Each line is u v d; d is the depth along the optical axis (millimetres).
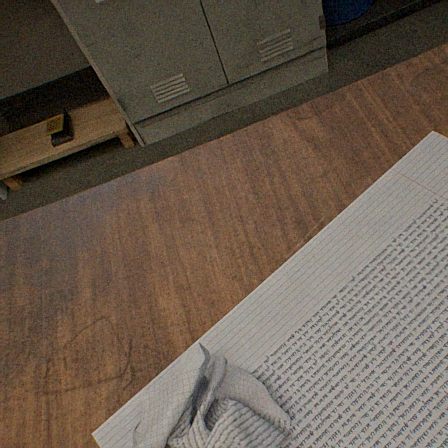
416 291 399
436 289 396
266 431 339
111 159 1984
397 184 463
